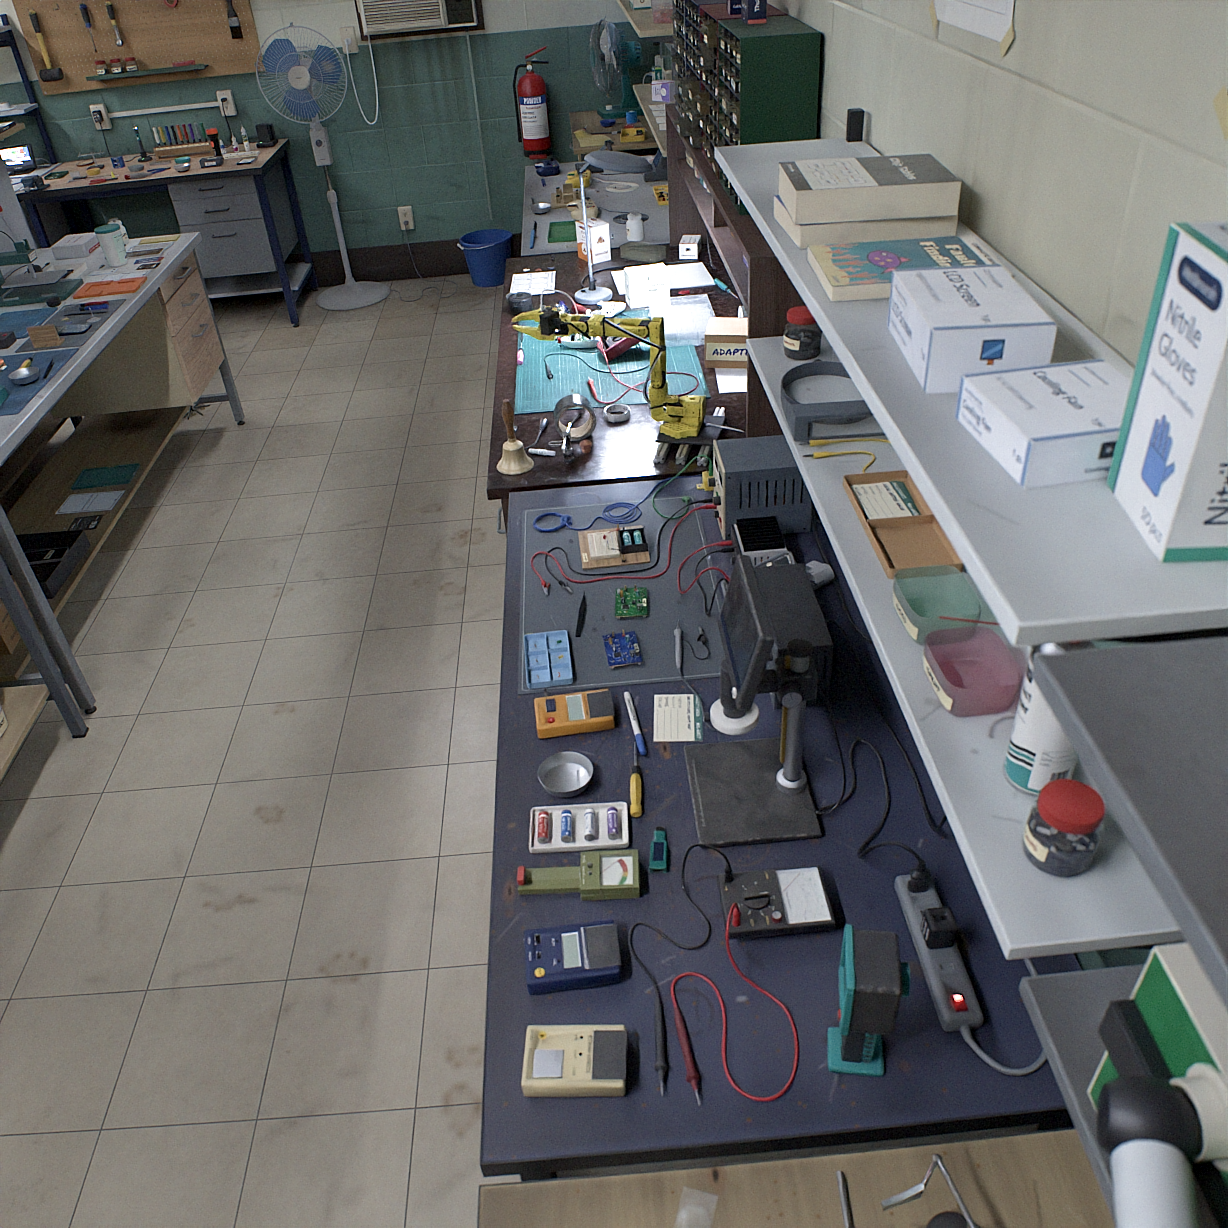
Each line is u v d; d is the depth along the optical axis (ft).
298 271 17.827
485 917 7.184
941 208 4.095
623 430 7.715
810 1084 3.555
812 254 3.956
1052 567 2.280
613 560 6.268
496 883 4.365
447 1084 6.196
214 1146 5.960
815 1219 3.193
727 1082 3.583
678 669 5.389
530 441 7.672
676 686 5.318
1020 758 3.228
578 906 4.241
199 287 12.716
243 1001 6.751
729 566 6.169
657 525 6.583
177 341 11.885
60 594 9.960
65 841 8.013
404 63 16.495
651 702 5.231
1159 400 2.240
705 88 8.087
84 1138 6.036
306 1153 5.898
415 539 11.320
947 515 2.491
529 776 4.866
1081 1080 2.512
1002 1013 3.717
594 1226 3.222
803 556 6.202
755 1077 3.591
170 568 11.187
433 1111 6.063
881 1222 3.170
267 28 16.055
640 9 11.606
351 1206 5.639
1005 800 3.269
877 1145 3.879
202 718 9.114
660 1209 3.251
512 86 16.803
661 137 11.365
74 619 10.516
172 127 16.165
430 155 17.386
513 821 4.643
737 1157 3.866
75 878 7.698
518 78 16.734
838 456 5.166
